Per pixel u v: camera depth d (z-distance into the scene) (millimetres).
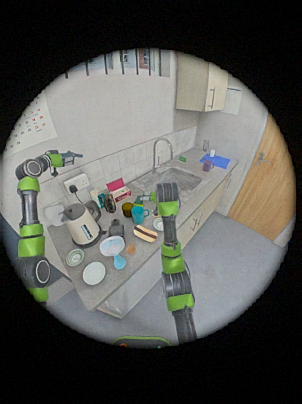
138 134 1039
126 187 1046
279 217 1404
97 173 929
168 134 1291
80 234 654
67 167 767
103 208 951
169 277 444
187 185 1356
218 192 1534
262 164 1320
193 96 1022
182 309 377
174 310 386
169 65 914
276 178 1266
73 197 876
